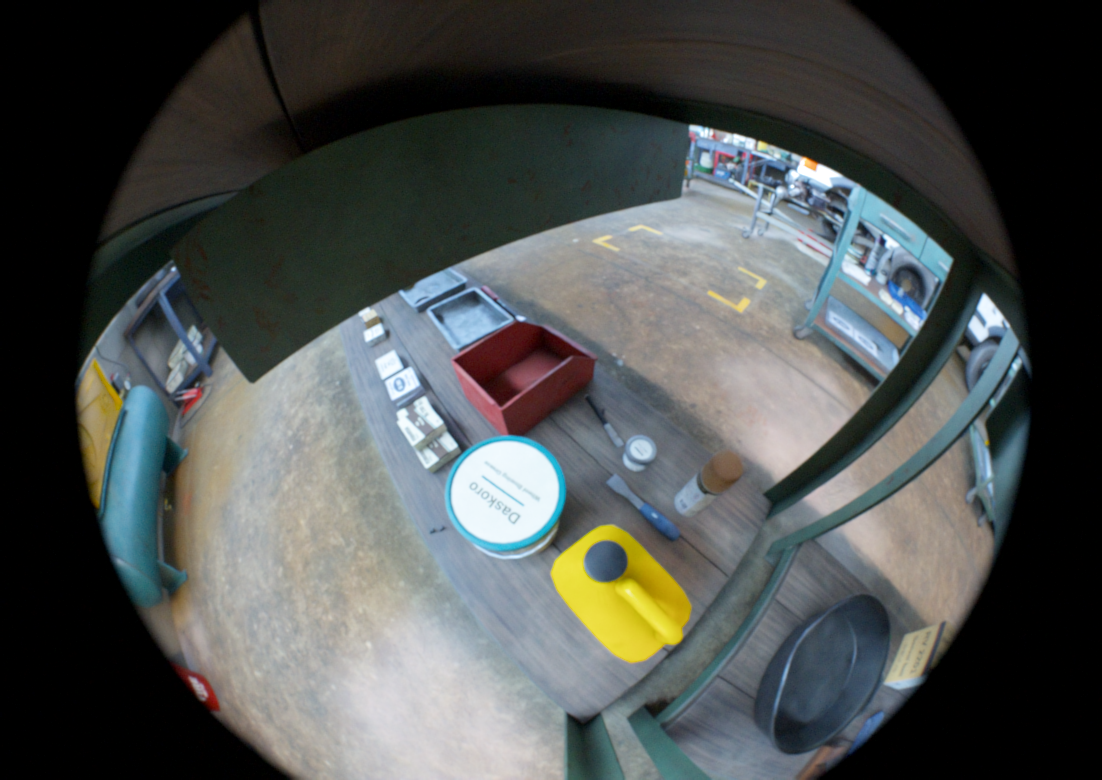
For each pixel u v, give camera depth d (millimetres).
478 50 98
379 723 264
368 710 286
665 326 1223
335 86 79
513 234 249
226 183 120
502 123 172
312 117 114
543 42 96
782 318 1280
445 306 1056
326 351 1216
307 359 1186
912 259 950
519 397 596
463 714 342
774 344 1137
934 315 136
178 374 894
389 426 727
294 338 159
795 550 458
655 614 223
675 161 329
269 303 132
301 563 555
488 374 801
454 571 486
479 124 162
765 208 3245
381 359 862
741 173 3596
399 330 1017
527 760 248
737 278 1554
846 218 869
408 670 410
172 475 591
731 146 3352
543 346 913
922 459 179
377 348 954
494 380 824
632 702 366
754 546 597
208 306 93
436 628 503
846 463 316
